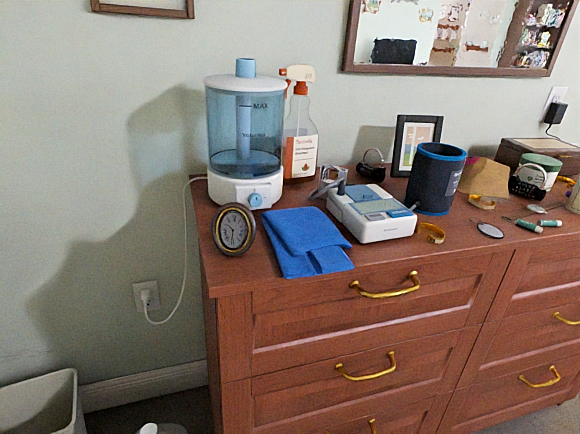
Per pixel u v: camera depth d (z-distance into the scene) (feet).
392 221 2.247
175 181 3.136
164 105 2.817
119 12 2.404
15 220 2.885
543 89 3.909
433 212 2.673
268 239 2.260
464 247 2.323
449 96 3.583
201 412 4.134
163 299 3.690
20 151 2.666
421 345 2.760
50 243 3.059
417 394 3.109
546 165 3.096
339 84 3.173
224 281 1.881
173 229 3.349
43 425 3.568
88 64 2.539
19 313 3.277
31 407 3.434
